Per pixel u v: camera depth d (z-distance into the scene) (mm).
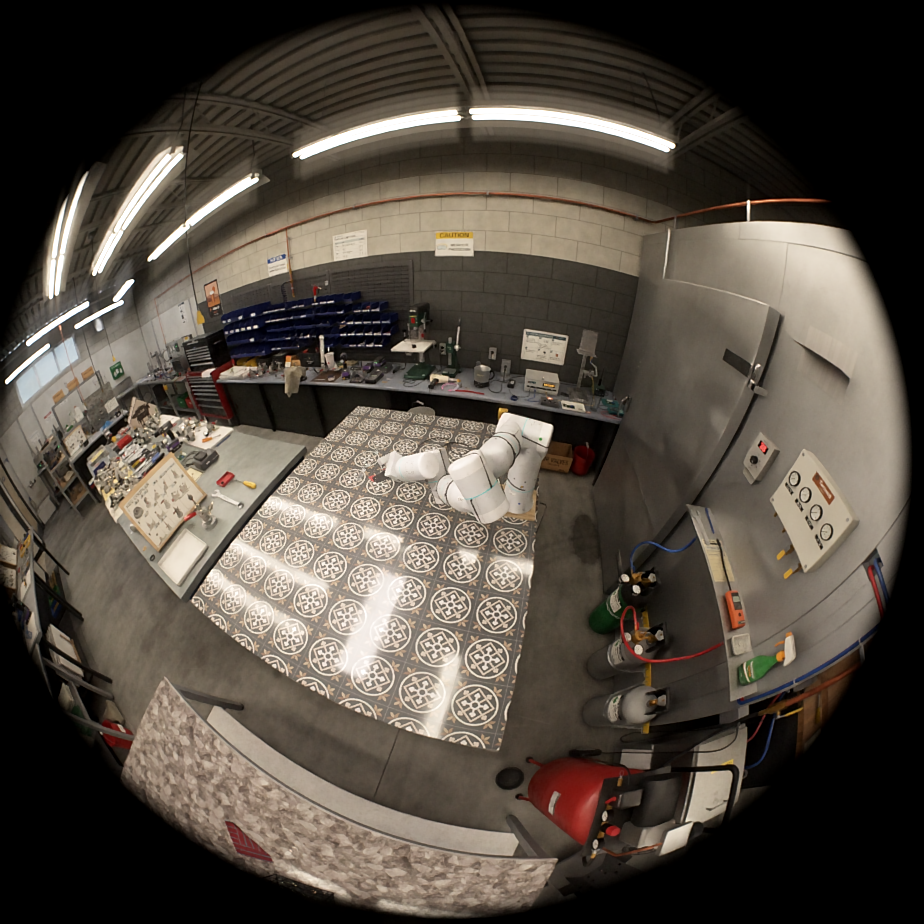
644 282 1657
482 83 641
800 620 244
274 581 908
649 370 1545
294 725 970
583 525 2236
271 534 1085
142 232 1295
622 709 756
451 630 816
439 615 859
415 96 838
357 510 1223
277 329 2779
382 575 976
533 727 1049
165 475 1009
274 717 977
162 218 1342
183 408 3817
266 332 2988
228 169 1198
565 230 1710
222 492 1245
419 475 981
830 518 220
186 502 1087
